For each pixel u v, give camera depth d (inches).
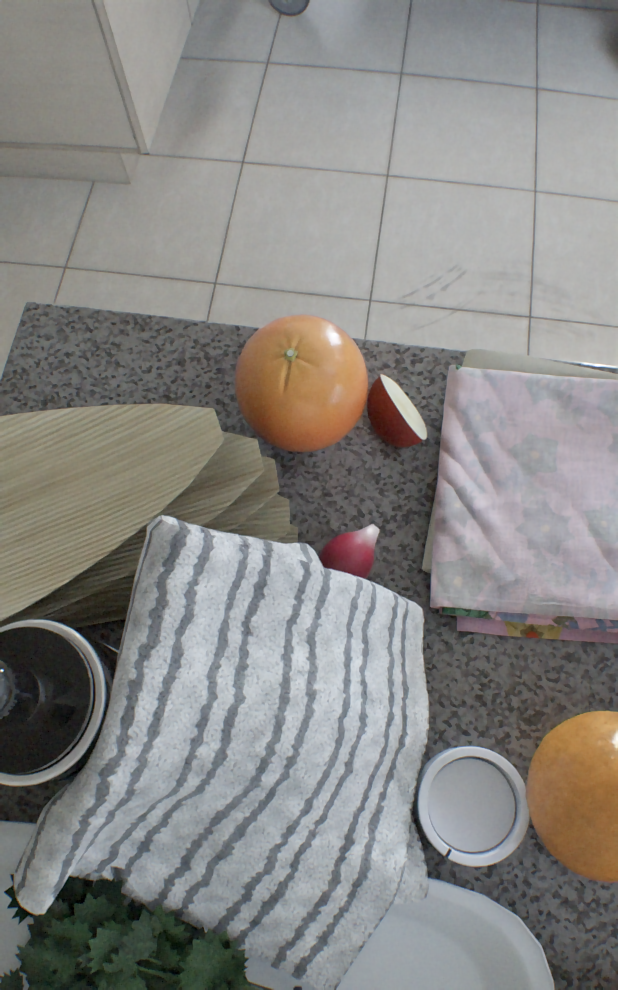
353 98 68.98
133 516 14.19
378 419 17.05
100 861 12.97
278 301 61.27
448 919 13.64
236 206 64.78
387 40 71.80
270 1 72.14
